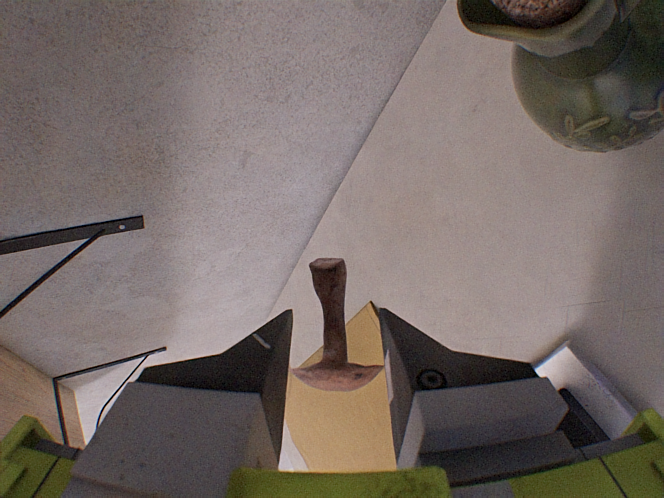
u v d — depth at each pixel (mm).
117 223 321
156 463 50
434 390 69
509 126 242
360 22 264
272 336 103
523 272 259
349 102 354
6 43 137
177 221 381
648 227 168
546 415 59
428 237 345
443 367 79
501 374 74
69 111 200
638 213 172
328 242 511
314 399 672
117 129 238
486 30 90
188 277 504
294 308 666
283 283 725
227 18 209
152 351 682
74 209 276
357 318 479
